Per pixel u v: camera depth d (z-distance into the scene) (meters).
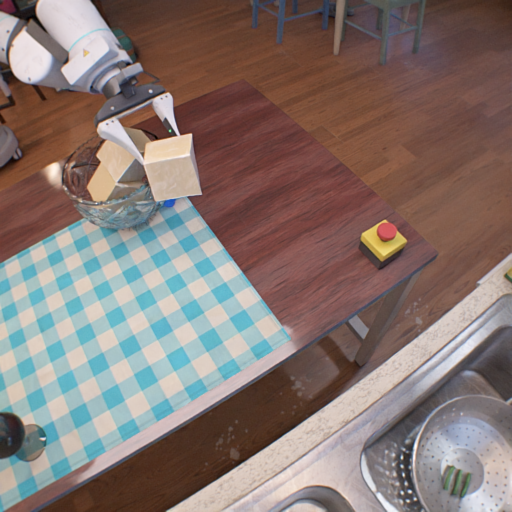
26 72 0.656
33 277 0.865
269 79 2.538
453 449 0.670
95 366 0.744
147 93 0.690
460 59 2.621
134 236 0.910
